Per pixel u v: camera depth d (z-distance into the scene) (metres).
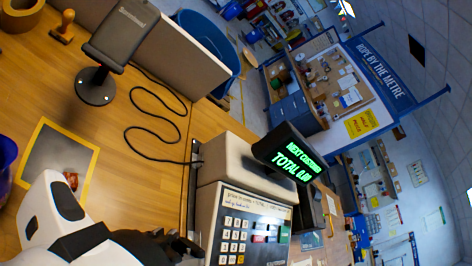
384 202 3.945
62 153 0.224
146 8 0.189
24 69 0.181
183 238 0.212
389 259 3.125
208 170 0.429
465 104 1.525
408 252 2.871
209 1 3.908
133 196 0.308
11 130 0.148
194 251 0.173
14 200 0.124
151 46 0.406
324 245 0.932
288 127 0.388
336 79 3.555
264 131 3.277
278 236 0.511
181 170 0.430
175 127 0.471
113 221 0.255
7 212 0.105
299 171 0.502
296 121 3.068
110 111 0.335
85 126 0.278
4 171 0.090
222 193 0.389
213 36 1.491
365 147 4.985
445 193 2.811
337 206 1.538
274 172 0.490
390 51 3.824
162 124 0.440
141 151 0.364
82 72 0.293
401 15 2.296
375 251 3.231
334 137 3.120
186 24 1.326
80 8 0.278
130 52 0.201
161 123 0.439
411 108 2.326
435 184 3.119
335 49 3.810
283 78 4.250
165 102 0.477
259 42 6.201
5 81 0.142
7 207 0.108
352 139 2.876
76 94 0.278
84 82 0.291
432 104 2.750
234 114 2.702
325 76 3.676
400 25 2.562
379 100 2.783
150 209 0.324
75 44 0.295
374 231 3.640
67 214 0.072
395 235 3.356
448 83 1.848
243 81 3.503
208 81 0.512
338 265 1.005
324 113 3.122
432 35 1.709
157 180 0.367
